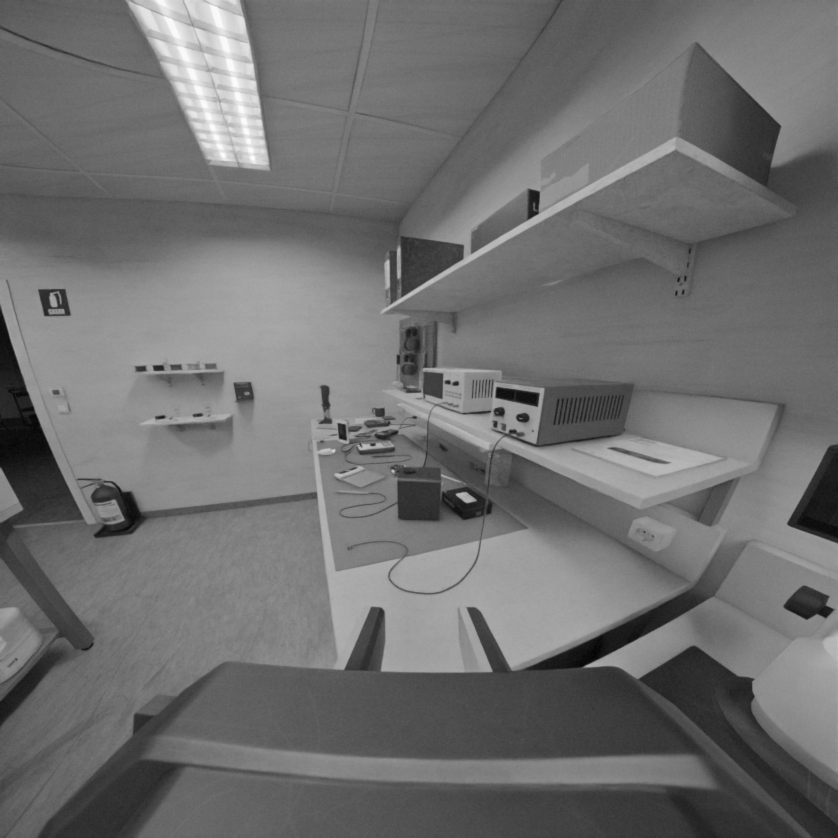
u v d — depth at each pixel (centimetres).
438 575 56.8
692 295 49.4
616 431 57.5
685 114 25.4
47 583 87.0
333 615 46.9
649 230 42.8
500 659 7.2
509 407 57.5
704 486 37.0
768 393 41.2
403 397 123.7
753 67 34.9
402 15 60.8
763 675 19.1
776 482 40.8
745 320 42.7
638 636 58.8
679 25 41.1
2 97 77.5
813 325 35.0
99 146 99.6
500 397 59.7
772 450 41.2
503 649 40.0
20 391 438.8
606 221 39.9
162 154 109.2
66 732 69.5
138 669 90.7
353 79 79.2
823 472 22.5
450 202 125.4
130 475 187.6
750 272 40.7
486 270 68.8
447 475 108.2
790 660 17.3
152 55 67.7
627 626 57.7
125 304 158.2
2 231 127.1
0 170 106.5
